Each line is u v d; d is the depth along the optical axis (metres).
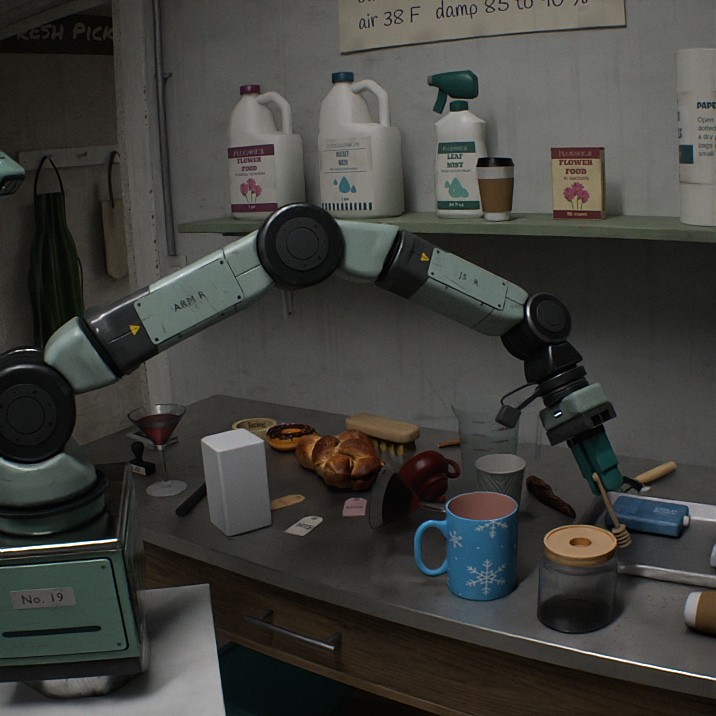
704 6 1.246
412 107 1.617
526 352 1.037
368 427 1.632
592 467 1.011
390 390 1.802
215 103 1.905
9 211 3.410
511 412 0.998
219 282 0.915
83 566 0.857
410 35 1.574
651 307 1.433
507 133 1.516
